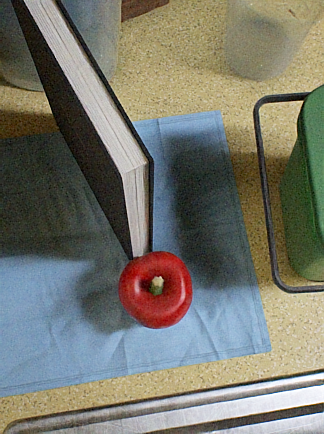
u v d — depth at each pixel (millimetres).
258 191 675
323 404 595
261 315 626
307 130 502
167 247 650
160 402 593
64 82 377
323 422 595
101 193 547
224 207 667
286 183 624
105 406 592
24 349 612
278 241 655
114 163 358
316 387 601
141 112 708
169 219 661
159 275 558
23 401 595
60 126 644
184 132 698
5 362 607
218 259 646
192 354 612
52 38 390
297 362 611
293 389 600
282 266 645
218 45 741
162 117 706
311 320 626
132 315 554
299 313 628
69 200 668
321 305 631
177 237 654
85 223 659
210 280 638
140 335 618
